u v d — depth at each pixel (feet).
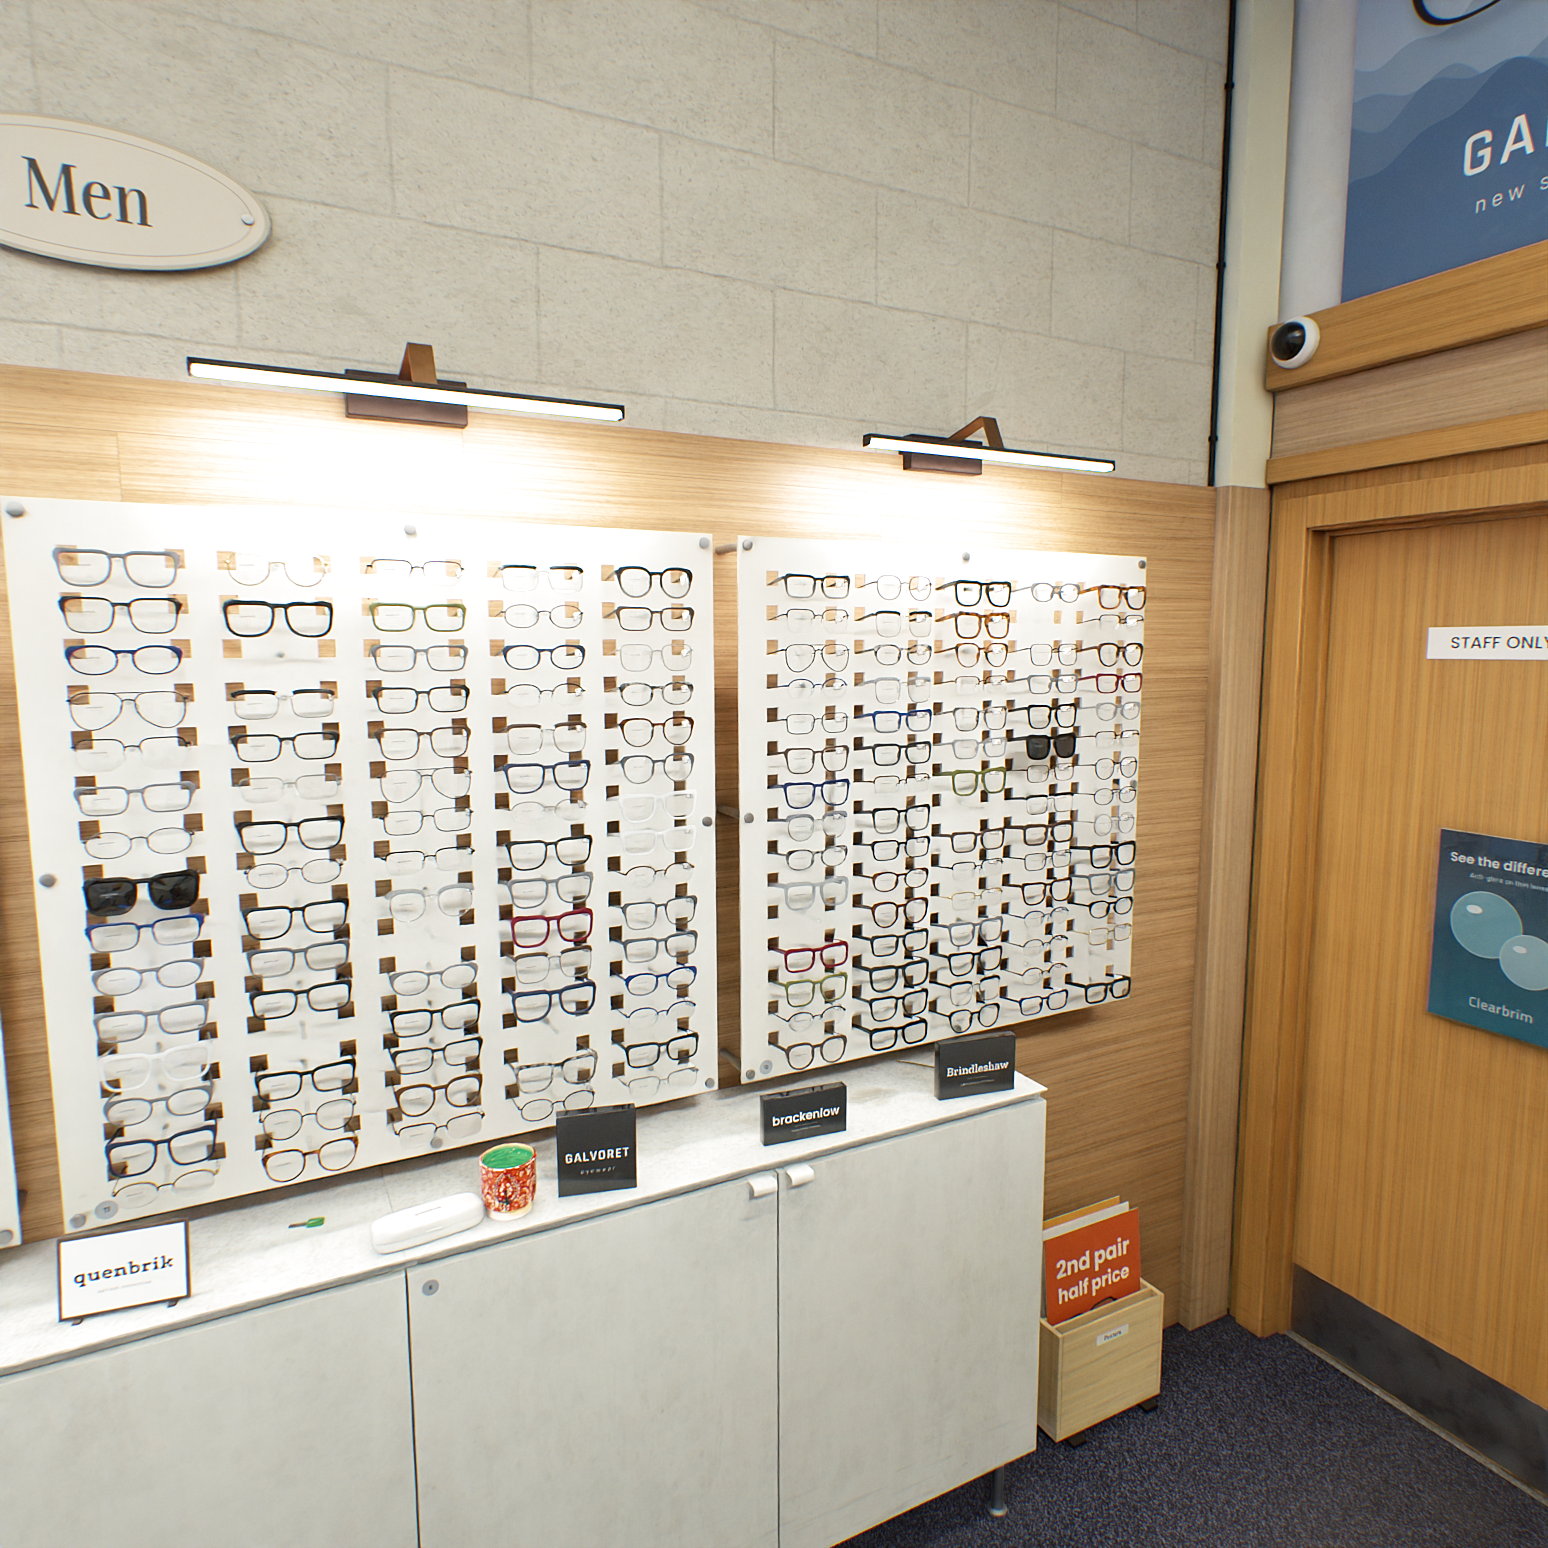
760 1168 5.735
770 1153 5.778
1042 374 7.320
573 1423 5.285
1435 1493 7.197
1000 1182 6.512
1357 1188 8.250
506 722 5.737
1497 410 6.763
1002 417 7.194
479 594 5.217
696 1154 5.768
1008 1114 6.484
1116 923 7.536
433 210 5.346
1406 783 7.718
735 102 6.050
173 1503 4.431
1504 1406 7.344
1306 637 8.128
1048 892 7.251
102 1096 5.007
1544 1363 7.099
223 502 4.988
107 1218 4.725
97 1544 4.309
